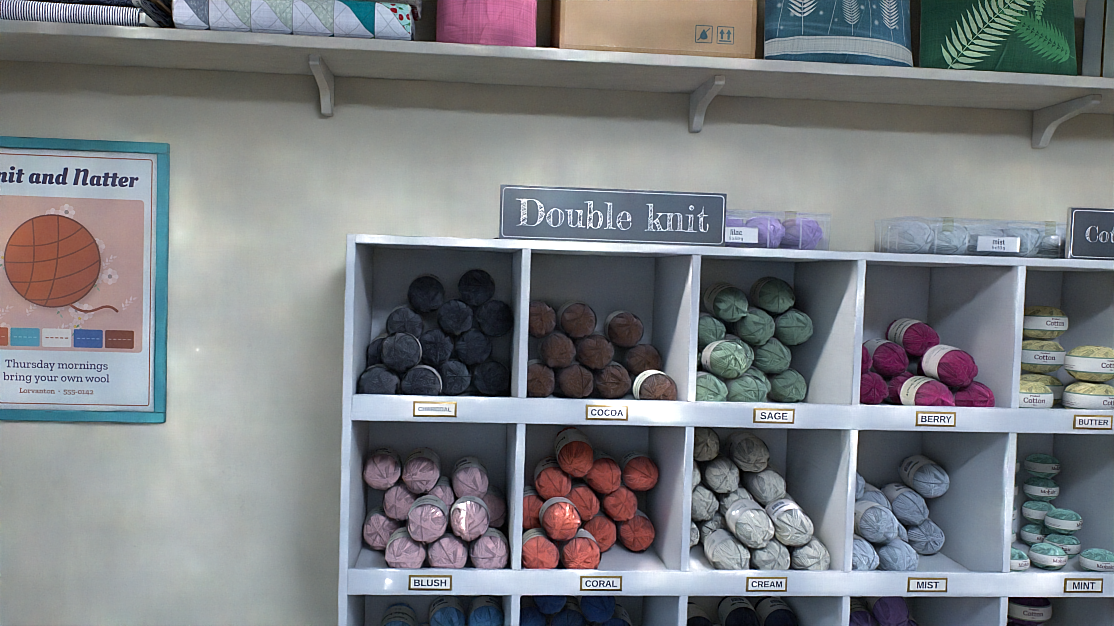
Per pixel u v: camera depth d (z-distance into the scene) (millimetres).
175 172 2066
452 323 1960
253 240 2087
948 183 2213
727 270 2170
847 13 1997
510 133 2123
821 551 1888
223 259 2083
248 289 2091
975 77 1928
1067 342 2212
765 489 2027
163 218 2050
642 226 1816
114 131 2051
